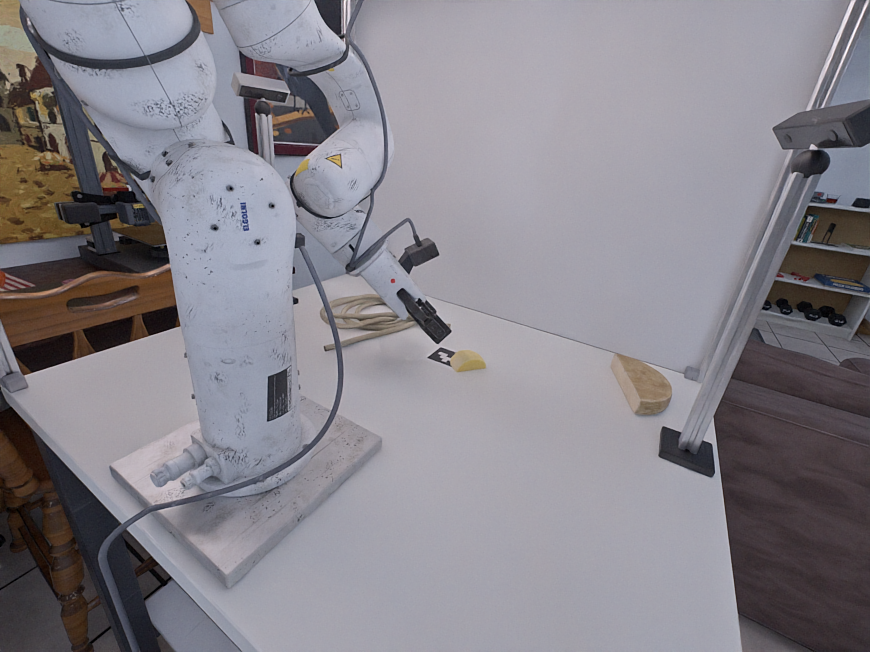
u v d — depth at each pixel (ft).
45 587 3.275
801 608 3.114
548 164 2.360
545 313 2.651
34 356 2.502
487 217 2.664
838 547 2.859
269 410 1.204
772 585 3.176
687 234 2.099
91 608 2.858
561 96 2.216
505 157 2.481
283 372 1.208
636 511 1.368
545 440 1.666
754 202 1.917
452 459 1.519
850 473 2.689
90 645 2.868
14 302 1.995
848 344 9.740
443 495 1.359
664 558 1.213
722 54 1.820
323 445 1.452
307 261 1.158
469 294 2.919
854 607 2.921
